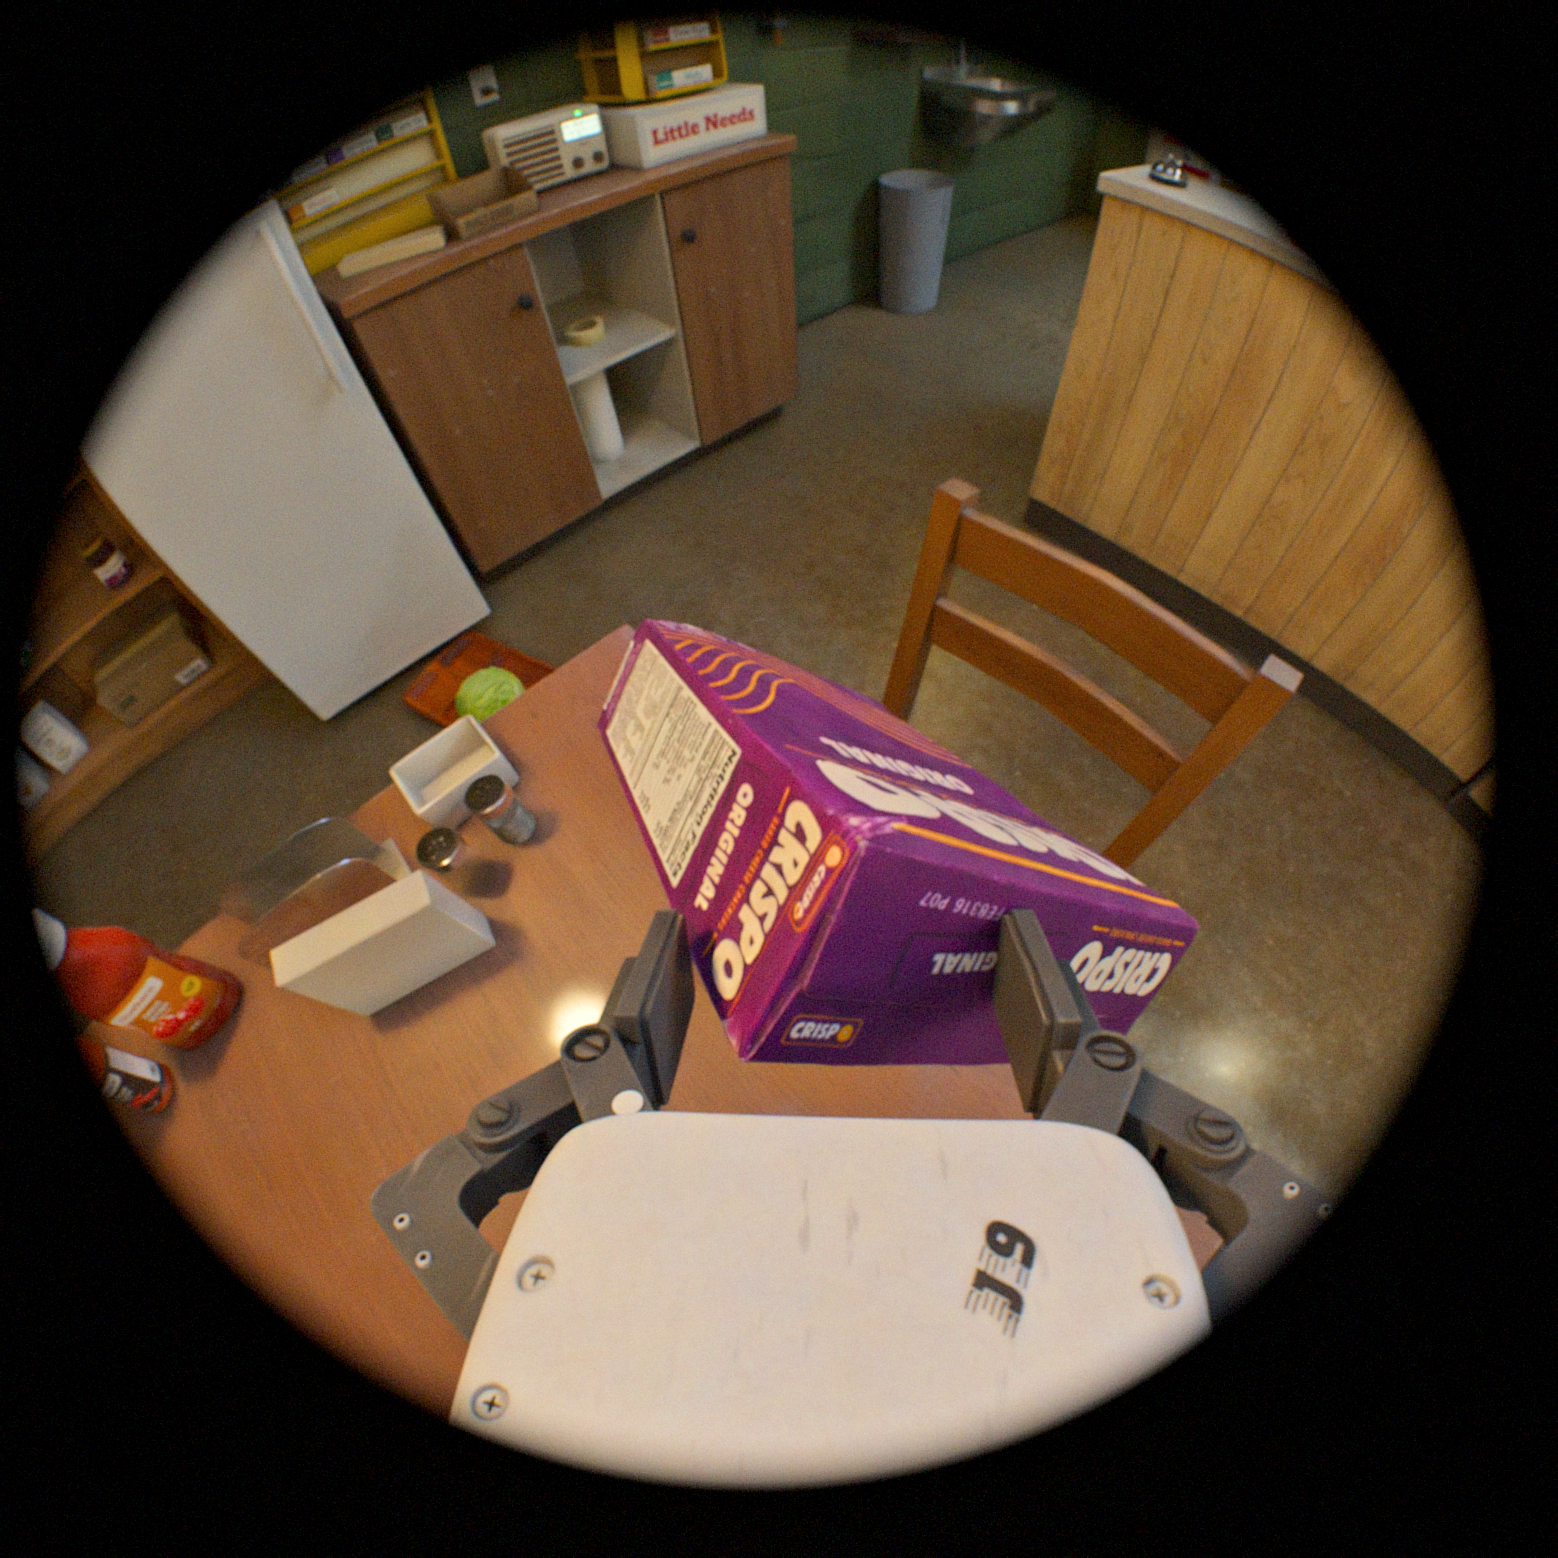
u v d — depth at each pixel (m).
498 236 1.229
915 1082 0.451
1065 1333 0.065
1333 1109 0.983
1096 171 3.044
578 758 0.625
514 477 1.652
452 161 1.452
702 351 1.778
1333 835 1.260
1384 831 1.249
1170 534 1.502
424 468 1.495
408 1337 0.376
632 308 1.800
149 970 0.425
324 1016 0.506
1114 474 1.524
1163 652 0.580
